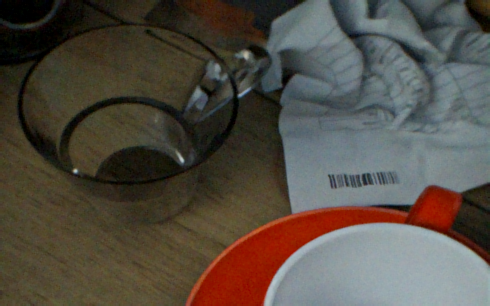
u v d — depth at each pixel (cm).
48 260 36.4
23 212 37.1
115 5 40.3
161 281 36.2
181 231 36.9
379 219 34.8
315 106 36.2
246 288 34.8
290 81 36.6
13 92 38.9
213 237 36.8
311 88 36.6
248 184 37.6
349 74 35.9
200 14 39.4
